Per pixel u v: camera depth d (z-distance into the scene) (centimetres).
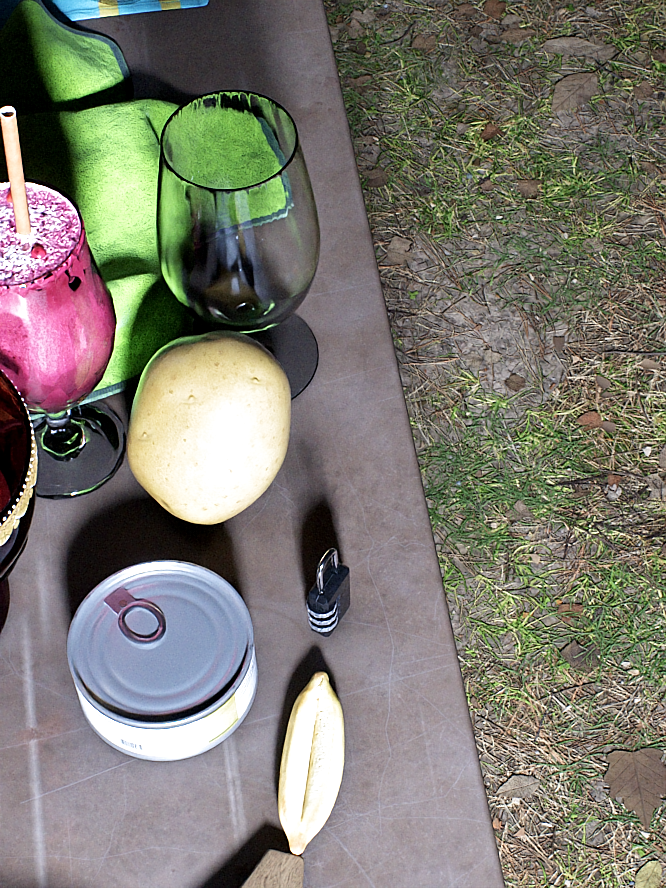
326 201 104.7
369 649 88.7
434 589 90.5
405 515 92.9
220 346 88.8
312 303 100.6
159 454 88.9
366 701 87.2
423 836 83.3
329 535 92.3
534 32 233.3
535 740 179.1
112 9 113.6
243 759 85.6
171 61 111.2
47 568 91.6
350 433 95.7
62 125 105.4
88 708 84.6
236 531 92.6
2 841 83.6
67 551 92.1
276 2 113.8
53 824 84.0
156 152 104.0
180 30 112.6
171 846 83.3
